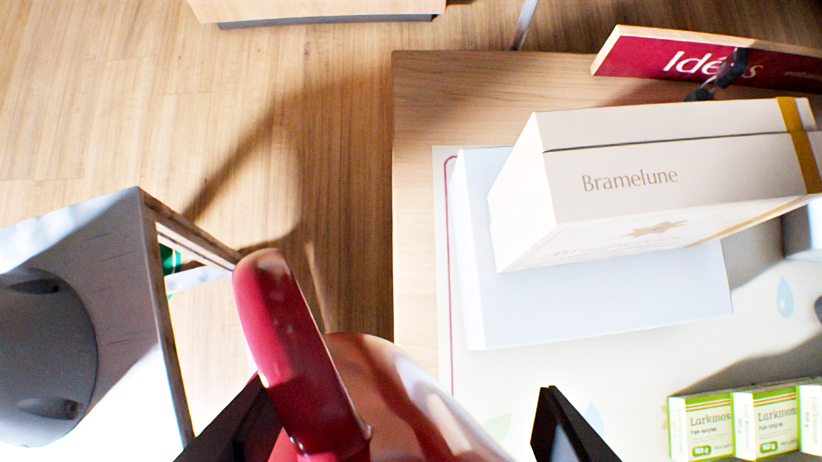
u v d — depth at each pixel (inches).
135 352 23.59
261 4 50.74
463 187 16.43
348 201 52.06
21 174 52.17
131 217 25.12
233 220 51.40
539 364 18.89
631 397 18.63
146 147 53.07
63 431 22.04
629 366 18.90
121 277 24.41
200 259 36.84
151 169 52.50
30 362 19.41
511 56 21.80
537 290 15.58
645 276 15.73
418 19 56.48
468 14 57.41
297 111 54.21
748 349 19.07
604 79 21.67
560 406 4.12
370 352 6.41
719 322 19.32
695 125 10.38
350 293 50.00
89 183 52.04
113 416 22.83
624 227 10.87
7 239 24.70
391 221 51.68
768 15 59.25
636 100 21.48
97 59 55.60
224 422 3.41
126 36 56.32
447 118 21.06
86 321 23.41
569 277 15.68
